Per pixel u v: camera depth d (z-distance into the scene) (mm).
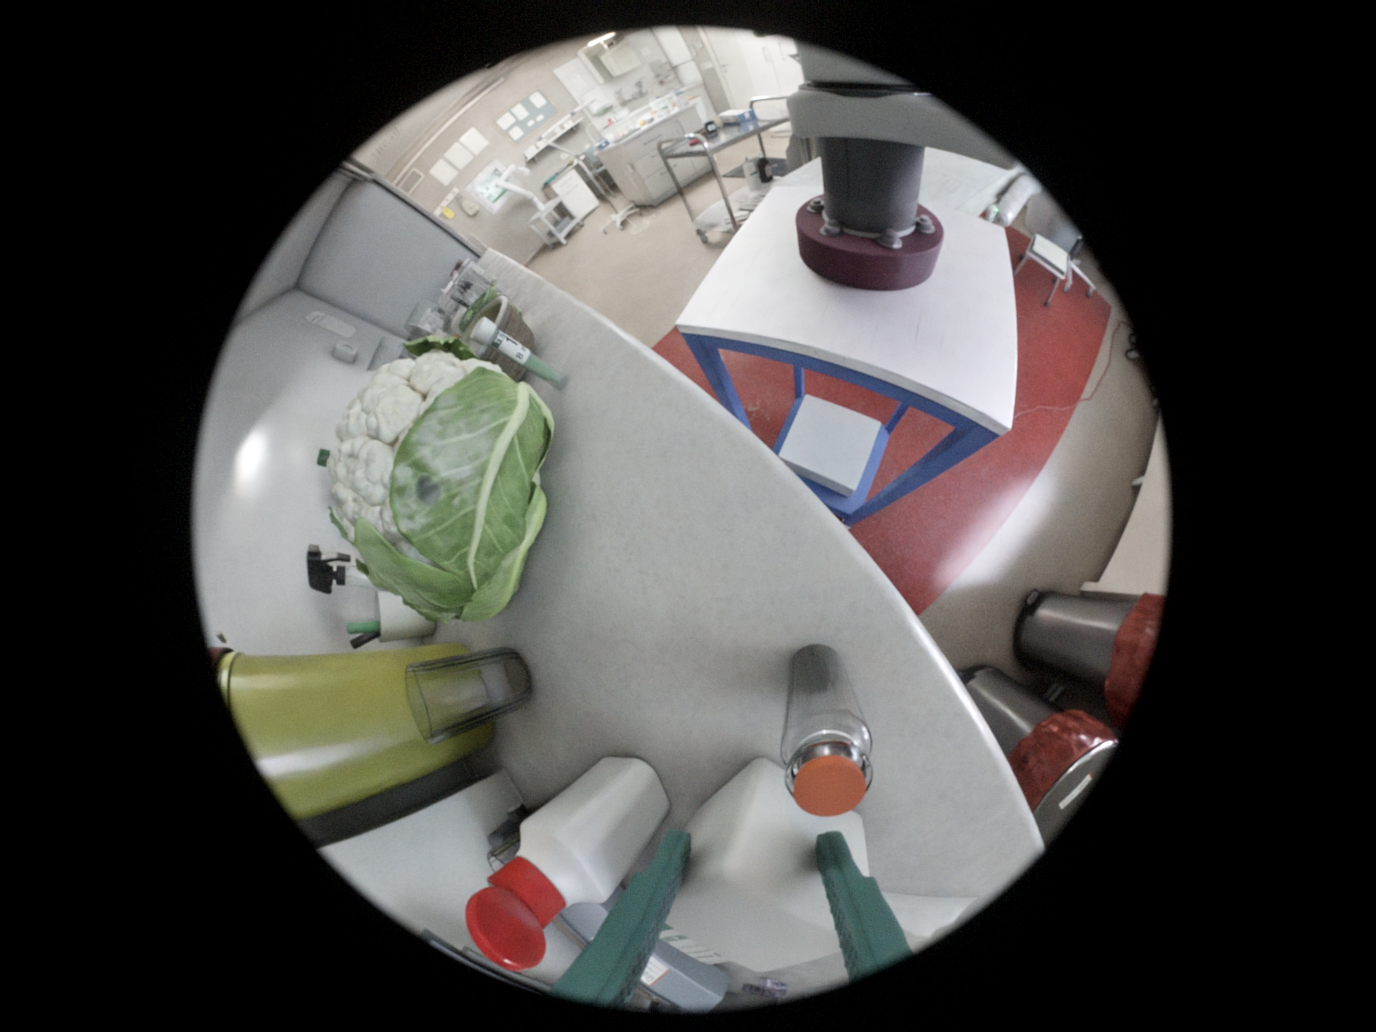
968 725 80
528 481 151
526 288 353
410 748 136
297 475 249
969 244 136
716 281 272
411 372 102
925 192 308
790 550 139
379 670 154
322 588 218
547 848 74
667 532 170
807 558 134
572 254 2332
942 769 80
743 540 150
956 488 786
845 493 772
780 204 249
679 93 804
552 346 263
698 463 167
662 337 1481
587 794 117
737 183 1483
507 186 1581
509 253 2629
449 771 240
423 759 144
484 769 242
